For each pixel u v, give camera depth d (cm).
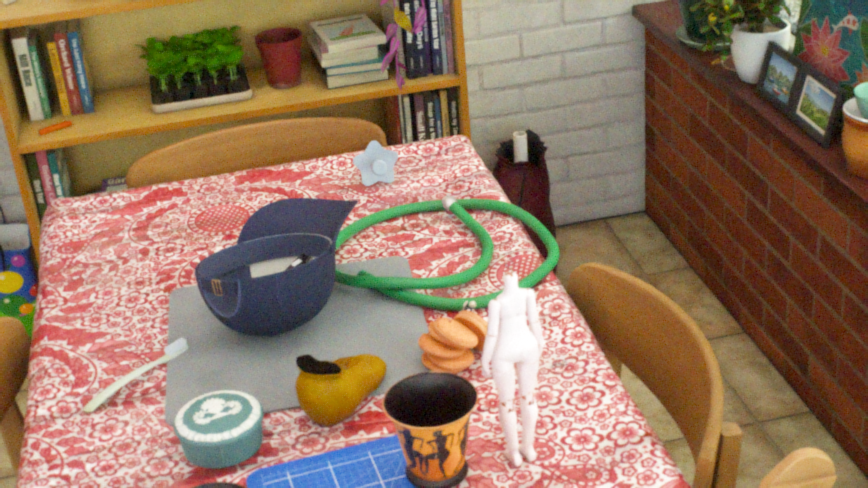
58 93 300.2
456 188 218.0
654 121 346.6
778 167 275.5
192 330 183.7
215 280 170.6
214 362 175.9
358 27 311.4
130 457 159.1
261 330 174.2
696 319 315.5
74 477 156.4
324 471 153.5
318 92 303.7
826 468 144.4
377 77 306.9
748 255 300.1
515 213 204.9
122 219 217.4
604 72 345.5
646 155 357.9
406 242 202.7
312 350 176.7
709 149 311.8
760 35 276.7
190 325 184.9
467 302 178.6
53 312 190.4
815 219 262.6
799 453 143.6
